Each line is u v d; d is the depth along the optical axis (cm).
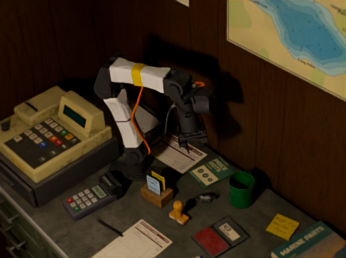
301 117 179.1
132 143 200.8
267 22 171.8
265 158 201.9
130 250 187.8
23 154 201.7
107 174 205.4
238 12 179.2
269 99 186.5
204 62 203.6
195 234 189.9
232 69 193.8
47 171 198.8
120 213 199.8
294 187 197.0
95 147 210.0
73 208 197.9
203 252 185.9
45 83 239.5
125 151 204.6
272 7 167.6
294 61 170.6
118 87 193.2
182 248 187.5
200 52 202.8
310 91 171.3
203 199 200.3
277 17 167.9
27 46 225.9
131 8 223.0
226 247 185.4
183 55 211.1
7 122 211.3
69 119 212.3
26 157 200.5
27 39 224.5
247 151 208.0
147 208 201.0
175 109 231.6
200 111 179.5
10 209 220.2
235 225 193.3
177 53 213.4
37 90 238.4
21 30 221.4
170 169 214.7
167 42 215.1
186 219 194.3
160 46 219.7
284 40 169.9
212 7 187.4
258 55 181.1
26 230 216.2
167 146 223.7
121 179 212.1
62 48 237.2
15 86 230.6
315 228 188.1
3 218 235.5
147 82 182.5
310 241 184.3
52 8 225.7
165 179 211.0
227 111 206.3
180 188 207.3
